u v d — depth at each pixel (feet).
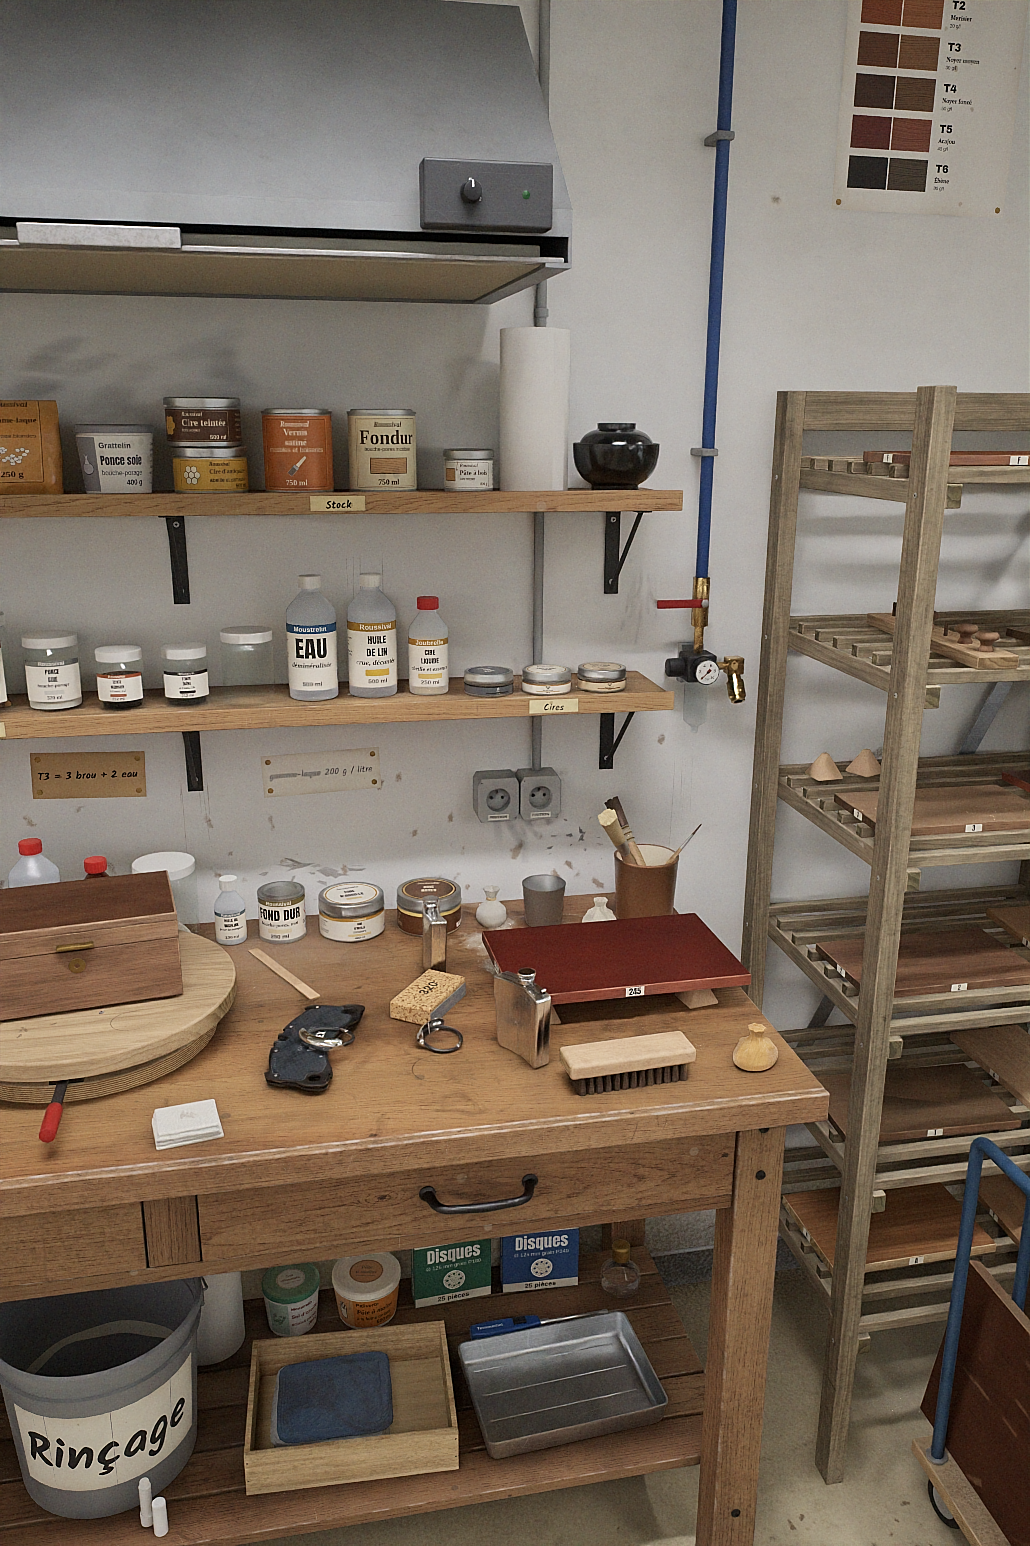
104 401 5.713
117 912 5.030
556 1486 5.658
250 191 4.140
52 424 5.426
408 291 5.422
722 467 6.417
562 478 5.811
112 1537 5.345
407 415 5.615
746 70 5.886
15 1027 4.890
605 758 6.722
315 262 4.375
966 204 6.284
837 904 7.135
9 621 5.901
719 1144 5.053
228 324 5.730
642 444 5.723
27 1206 4.299
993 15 6.045
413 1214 4.842
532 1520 6.183
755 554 6.591
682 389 6.257
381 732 6.440
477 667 6.128
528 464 5.732
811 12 5.872
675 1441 5.863
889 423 6.315
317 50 4.636
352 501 5.446
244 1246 4.724
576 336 6.073
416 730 6.477
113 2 4.603
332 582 6.167
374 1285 6.524
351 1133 4.588
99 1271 4.625
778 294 6.221
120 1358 6.137
